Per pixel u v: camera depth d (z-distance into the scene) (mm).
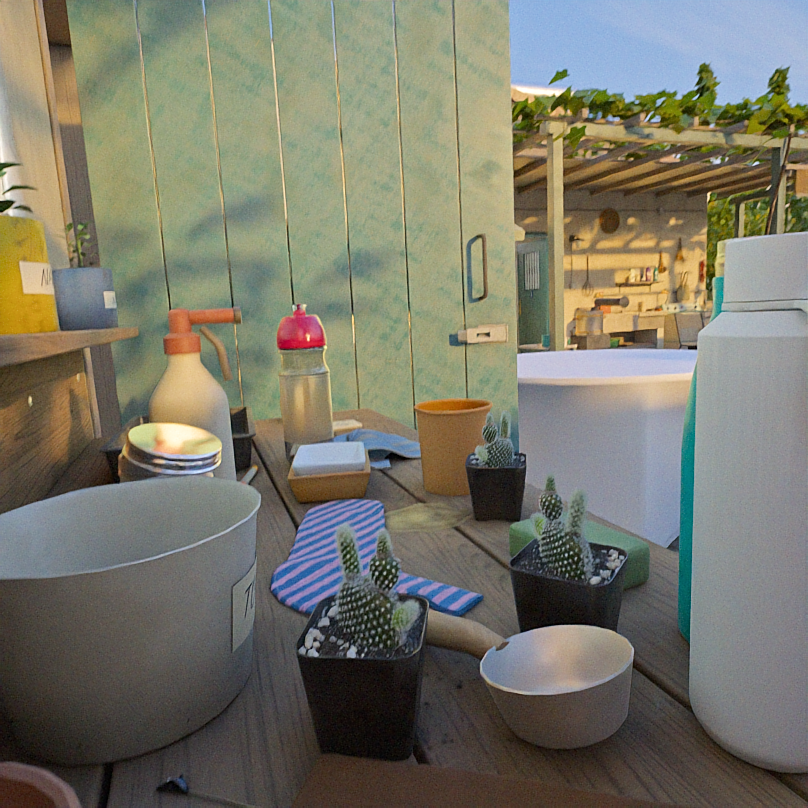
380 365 1534
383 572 287
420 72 1447
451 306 1545
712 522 270
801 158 7080
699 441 277
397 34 1425
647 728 304
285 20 1377
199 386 643
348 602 304
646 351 2909
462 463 693
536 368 2393
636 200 9105
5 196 875
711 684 280
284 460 921
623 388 2004
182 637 300
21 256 510
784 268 241
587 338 5735
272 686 356
